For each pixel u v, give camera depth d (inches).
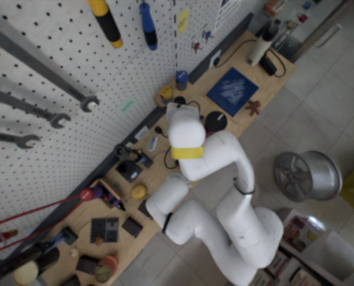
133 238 30.75
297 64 76.72
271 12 36.23
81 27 11.17
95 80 15.34
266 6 36.05
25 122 12.84
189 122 10.47
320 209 65.22
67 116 13.94
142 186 30.10
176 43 21.49
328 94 74.02
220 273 61.18
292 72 36.89
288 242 55.93
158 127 33.55
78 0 9.97
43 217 26.99
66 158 20.44
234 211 12.28
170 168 32.21
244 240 12.56
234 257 16.23
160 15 15.97
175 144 11.05
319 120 71.83
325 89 74.45
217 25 27.31
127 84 19.56
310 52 77.85
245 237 12.46
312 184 48.08
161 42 19.00
